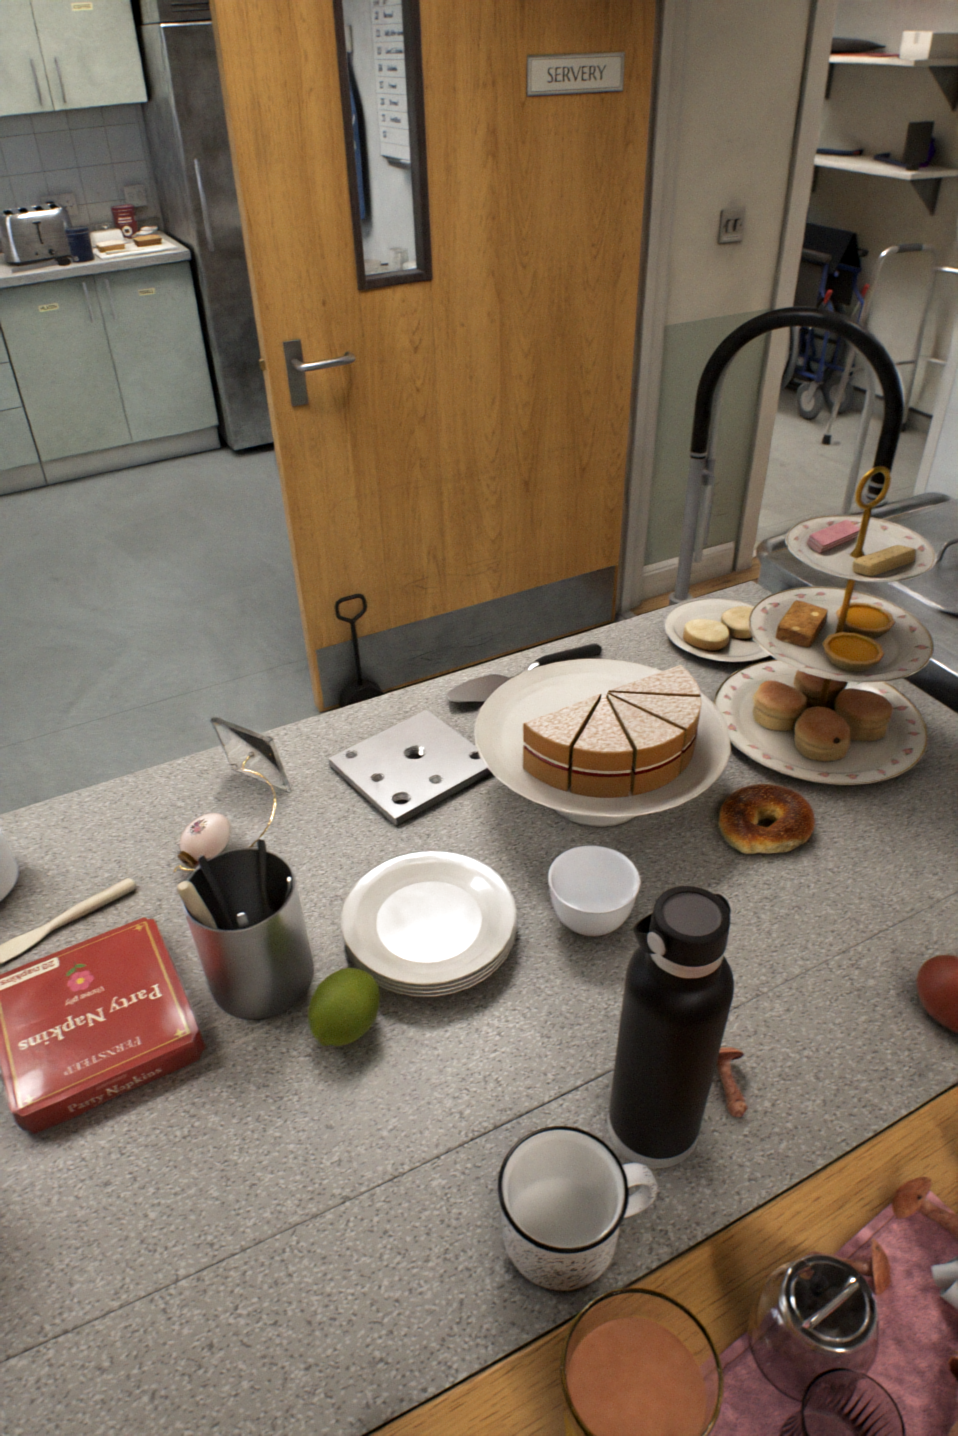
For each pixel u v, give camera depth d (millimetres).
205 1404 609
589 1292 661
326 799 1094
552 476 2652
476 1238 694
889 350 4334
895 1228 681
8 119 3800
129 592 3359
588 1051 819
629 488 2865
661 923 594
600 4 2011
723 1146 745
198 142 3574
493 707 1078
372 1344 638
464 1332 642
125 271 3812
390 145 3473
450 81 1965
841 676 1016
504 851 1018
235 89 1796
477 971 859
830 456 4154
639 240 2373
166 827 1065
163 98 3575
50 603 3317
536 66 2023
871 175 4116
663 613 1400
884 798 1063
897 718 1164
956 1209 694
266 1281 673
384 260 3877
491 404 2440
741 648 1309
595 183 2237
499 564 2735
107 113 3950
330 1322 650
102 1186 733
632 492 2867
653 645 1331
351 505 2415
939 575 1403
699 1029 617
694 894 615
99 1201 723
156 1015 825
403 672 2788
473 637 2838
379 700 1247
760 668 1251
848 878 969
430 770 1109
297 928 832
